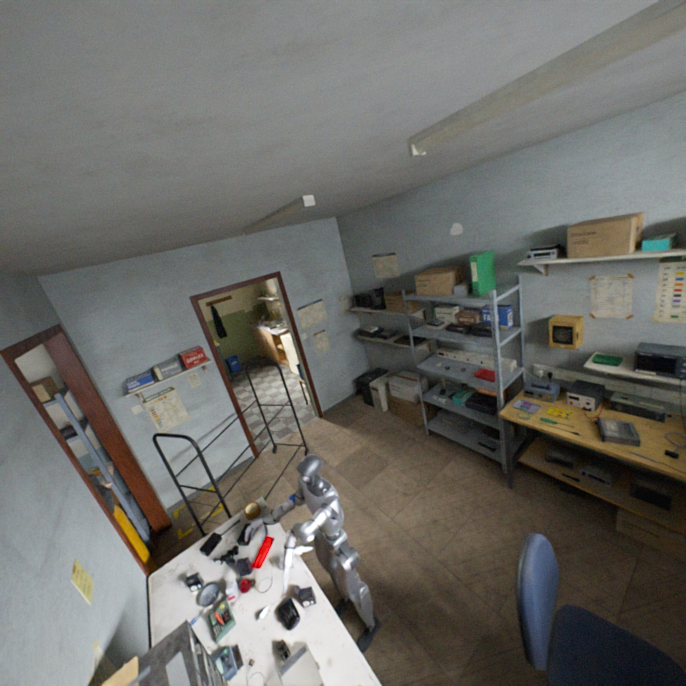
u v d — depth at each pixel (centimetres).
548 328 236.6
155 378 289.0
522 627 112.8
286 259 363.3
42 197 75.9
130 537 202.2
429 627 180.4
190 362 293.8
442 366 298.4
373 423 382.8
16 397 128.7
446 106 83.5
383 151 115.9
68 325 253.5
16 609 80.7
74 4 29.0
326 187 163.0
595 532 207.2
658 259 174.3
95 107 45.5
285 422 434.3
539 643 111.2
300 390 520.0
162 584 168.2
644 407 191.2
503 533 220.7
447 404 299.5
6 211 79.3
